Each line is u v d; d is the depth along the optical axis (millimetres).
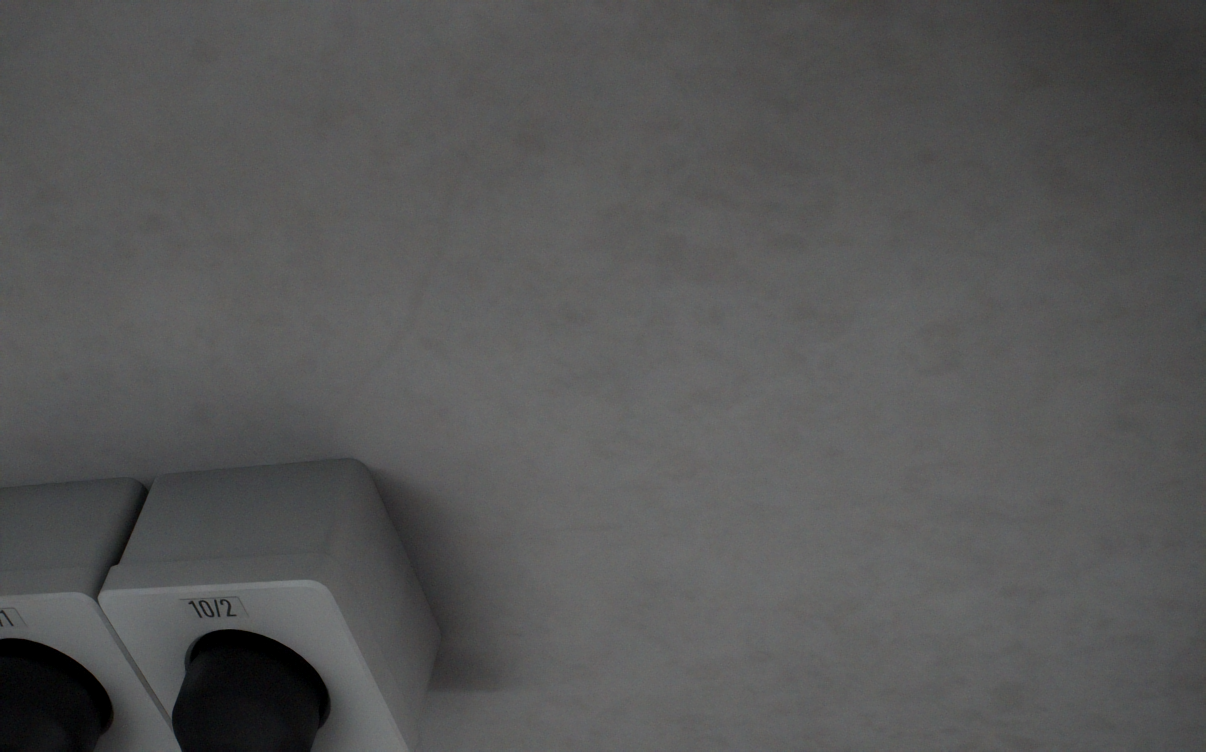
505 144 350
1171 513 375
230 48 351
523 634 462
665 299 368
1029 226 333
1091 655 412
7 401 449
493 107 345
